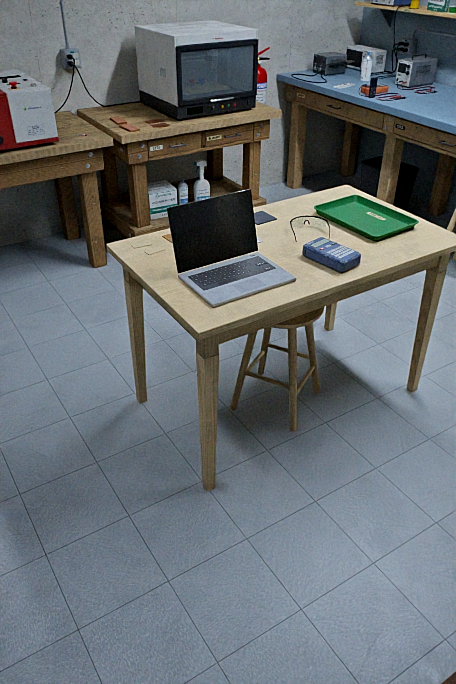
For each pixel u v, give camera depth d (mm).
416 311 3235
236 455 2340
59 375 2755
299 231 2291
